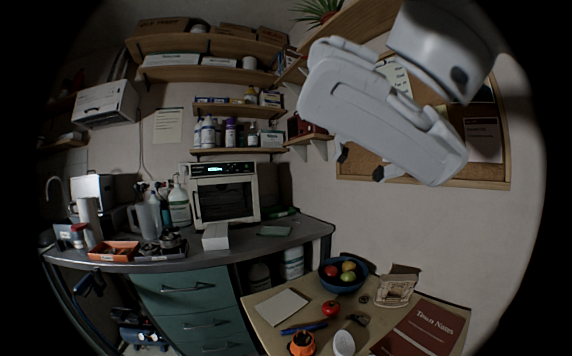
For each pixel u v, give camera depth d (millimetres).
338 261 589
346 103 120
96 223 293
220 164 689
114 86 370
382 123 118
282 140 1048
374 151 145
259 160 1141
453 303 183
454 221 258
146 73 541
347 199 648
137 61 531
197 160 862
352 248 622
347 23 342
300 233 645
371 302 349
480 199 186
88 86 320
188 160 881
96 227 288
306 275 558
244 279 805
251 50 840
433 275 287
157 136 752
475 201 200
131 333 235
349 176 610
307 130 698
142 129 688
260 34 775
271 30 814
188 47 644
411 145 117
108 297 328
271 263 999
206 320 402
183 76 732
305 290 466
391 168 170
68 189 302
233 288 485
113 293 402
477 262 159
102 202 393
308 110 142
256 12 663
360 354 175
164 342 334
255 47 812
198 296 400
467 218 220
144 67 494
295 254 766
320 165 792
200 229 630
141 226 537
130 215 613
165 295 333
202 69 723
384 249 479
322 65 102
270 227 706
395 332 201
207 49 723
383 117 115
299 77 748
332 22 349
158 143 760
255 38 773
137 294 275
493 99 103
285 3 597
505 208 106
